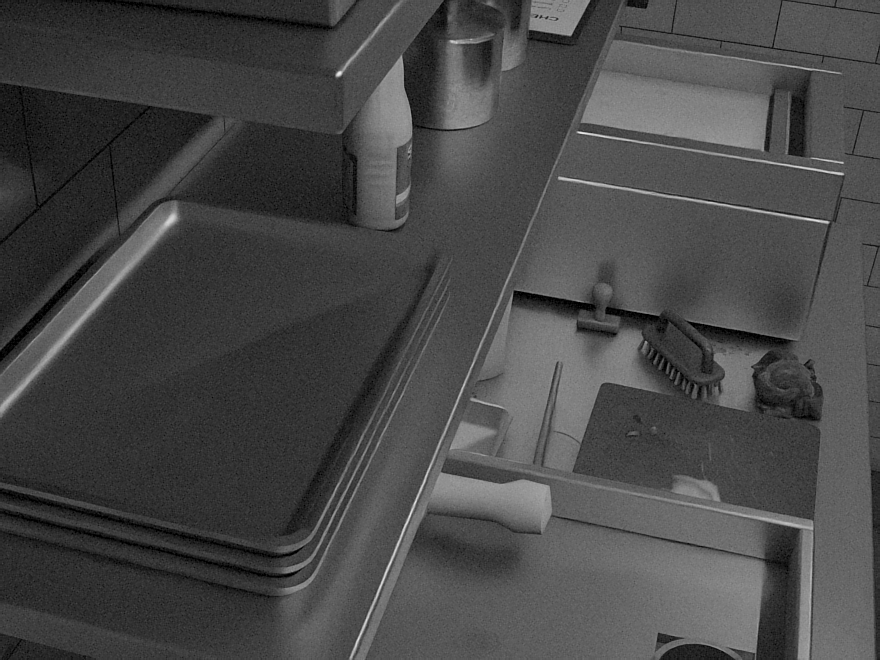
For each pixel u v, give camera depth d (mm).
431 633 857
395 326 798
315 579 658
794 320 1824
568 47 1288
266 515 650
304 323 795
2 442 684
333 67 420
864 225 2607
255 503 656
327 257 862
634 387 1758
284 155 1056
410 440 756
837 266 2062
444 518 953
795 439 1640
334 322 798
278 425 710
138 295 811
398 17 475
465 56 1072
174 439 695
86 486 659
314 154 1060
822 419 1719
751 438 1637
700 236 1787
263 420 713
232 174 1023
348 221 970
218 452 688
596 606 886
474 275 914
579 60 1261
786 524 909
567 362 1799
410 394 794
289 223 869
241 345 772
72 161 837
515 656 844
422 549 924
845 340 1883
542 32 1310
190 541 628
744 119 1939
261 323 793
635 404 1685
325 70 419
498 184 1032
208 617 632
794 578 876
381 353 773
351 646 622
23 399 716
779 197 1723
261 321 795
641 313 1915
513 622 870
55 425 699
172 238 872
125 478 666
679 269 1825
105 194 894
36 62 444
